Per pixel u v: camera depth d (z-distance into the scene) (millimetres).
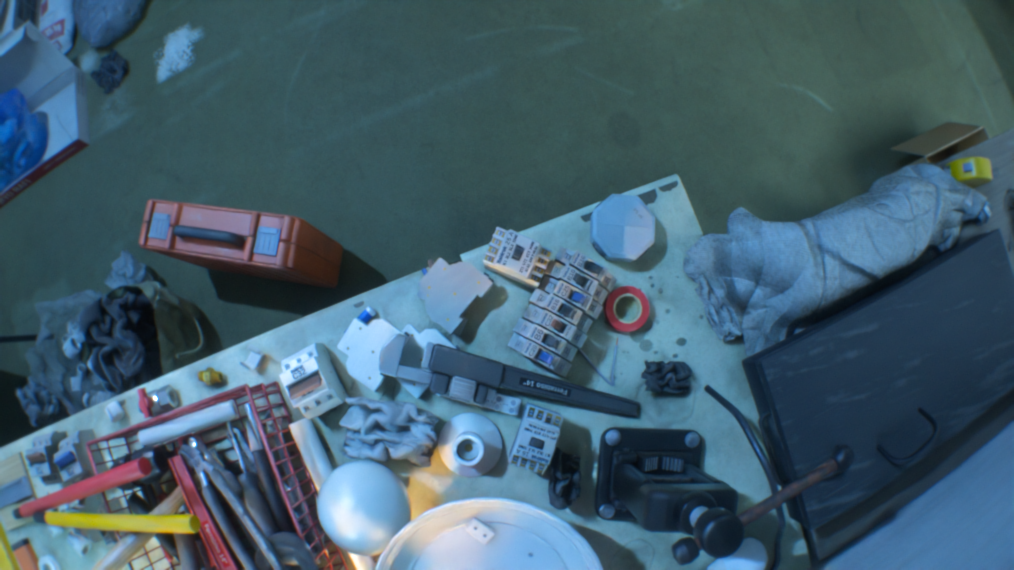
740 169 1775
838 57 1830
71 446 711
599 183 1761
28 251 1709
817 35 1837
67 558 756
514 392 806
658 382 786
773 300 789
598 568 658
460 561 697
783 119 1797
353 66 1790
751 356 803
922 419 732
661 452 767
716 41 1822
